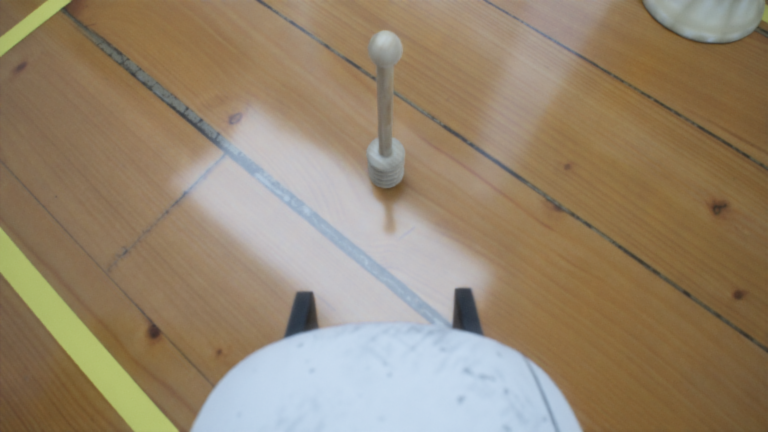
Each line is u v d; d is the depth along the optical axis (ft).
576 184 0.819
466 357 0.242
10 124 0.906
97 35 0.982
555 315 0.738
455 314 0.361
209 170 0.853
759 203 0.795
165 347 0.739
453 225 0.799
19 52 0.973
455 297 0.359
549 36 0.940
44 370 0.731
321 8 0.987
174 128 0.889
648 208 0.798
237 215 0.818
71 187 0.850
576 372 0.705
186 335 0.745
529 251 0.777
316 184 0.835
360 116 0.885
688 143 0.842
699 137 0.845
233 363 0.727
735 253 0.764
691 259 0.763
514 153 0.845
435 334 0.257
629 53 0.919
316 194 0.828
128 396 0.713
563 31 0.944
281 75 0.926
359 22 0.969
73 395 0.716
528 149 0.847
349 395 0.214
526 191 0.817
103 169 0.861
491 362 0.244
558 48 0.928
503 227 0.794
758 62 0.902
